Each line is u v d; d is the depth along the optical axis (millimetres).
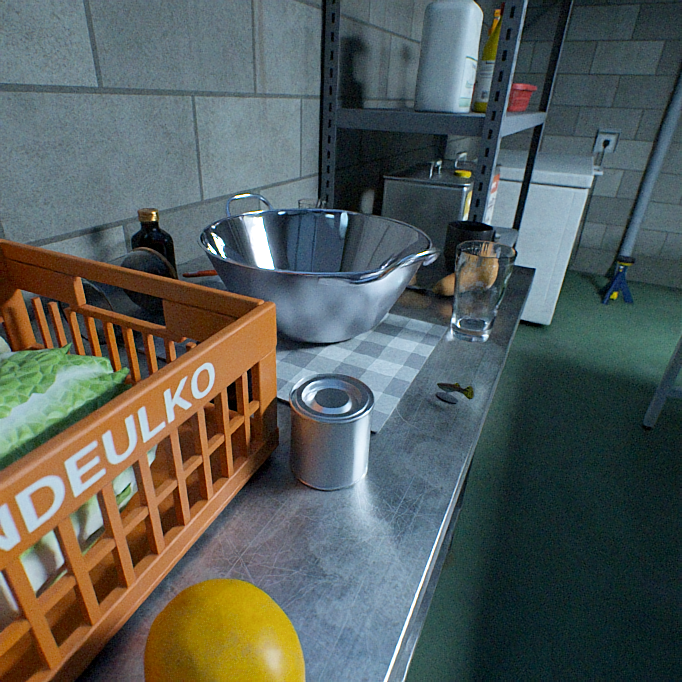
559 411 2043
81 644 258
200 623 232
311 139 1269
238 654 221
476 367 602
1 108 587
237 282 557
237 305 379
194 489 381
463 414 511
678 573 1351
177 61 810
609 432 1924
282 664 226
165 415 279
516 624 1202
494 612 1228
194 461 323
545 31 3257
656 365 2440
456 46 1142
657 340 2703
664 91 3096
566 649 1151
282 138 1147
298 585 326
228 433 354
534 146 2157
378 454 449
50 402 266
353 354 611
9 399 255
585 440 1873
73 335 502
